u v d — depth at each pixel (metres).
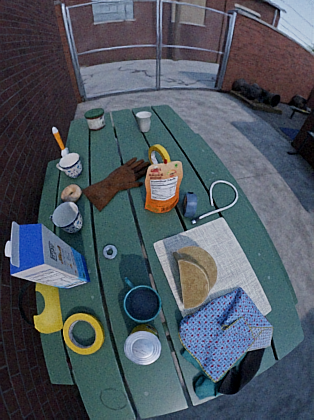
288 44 1.825
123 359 0.306
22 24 0.497
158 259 0.451
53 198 0.930
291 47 1.877
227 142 1.953
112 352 0.315
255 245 0.463
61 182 0.612
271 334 0.306
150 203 0.500
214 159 0.677
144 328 0.301
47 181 1.012
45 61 1.110
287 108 3.444
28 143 0.916
